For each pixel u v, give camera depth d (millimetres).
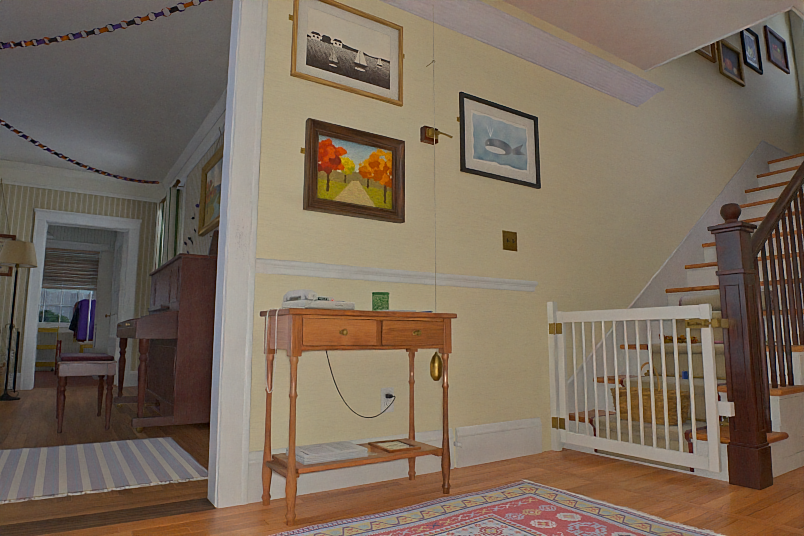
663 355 2504
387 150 2599
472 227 2864
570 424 3036
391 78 2668
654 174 3959
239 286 2108
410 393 2436
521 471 2529
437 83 2847
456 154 2862
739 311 2285
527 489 2190
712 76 4732
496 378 2834
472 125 2947
